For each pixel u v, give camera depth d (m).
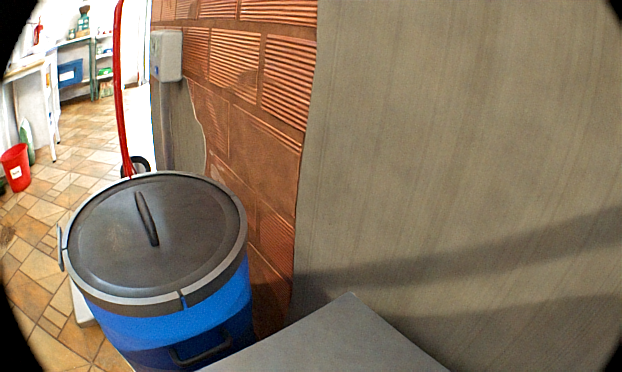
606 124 0.159
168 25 0.935
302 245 0.544
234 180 0.710
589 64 0.157
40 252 0.950
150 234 0.432
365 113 0.363
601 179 0.172
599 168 0.172
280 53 0.461
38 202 1.237
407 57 0.298
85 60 2.798
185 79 0.841
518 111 0.225
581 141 0.183
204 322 0.426
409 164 0.334
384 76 0.327
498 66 0.227
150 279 0.385
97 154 1.833
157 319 0.378
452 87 0.270
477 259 0.291
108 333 0.389
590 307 0.186
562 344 0.212
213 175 0.816
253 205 0.662
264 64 0.506
